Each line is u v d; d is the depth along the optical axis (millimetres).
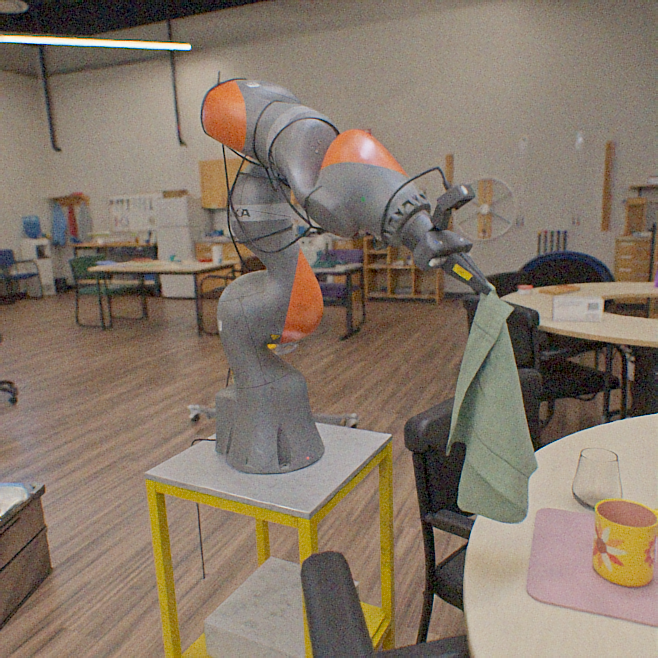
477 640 777
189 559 2254
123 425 3724
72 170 10274
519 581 894
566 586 872
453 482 1361
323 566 784
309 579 767
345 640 641
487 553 969
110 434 3579
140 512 2625
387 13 7665
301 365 4985
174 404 4095
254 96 1128
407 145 7923
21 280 10037
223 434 1414
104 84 9632
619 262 6714
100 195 10149
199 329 6301
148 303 8817
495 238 7731
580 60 6927
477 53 7346
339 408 3882
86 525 2532
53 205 10574
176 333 6524
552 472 1247
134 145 9654
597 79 6901
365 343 5694
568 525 1035
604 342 2696
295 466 1315
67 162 10280
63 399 4306
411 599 1976
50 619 1947
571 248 7396
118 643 1826
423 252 851
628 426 1480
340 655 620
